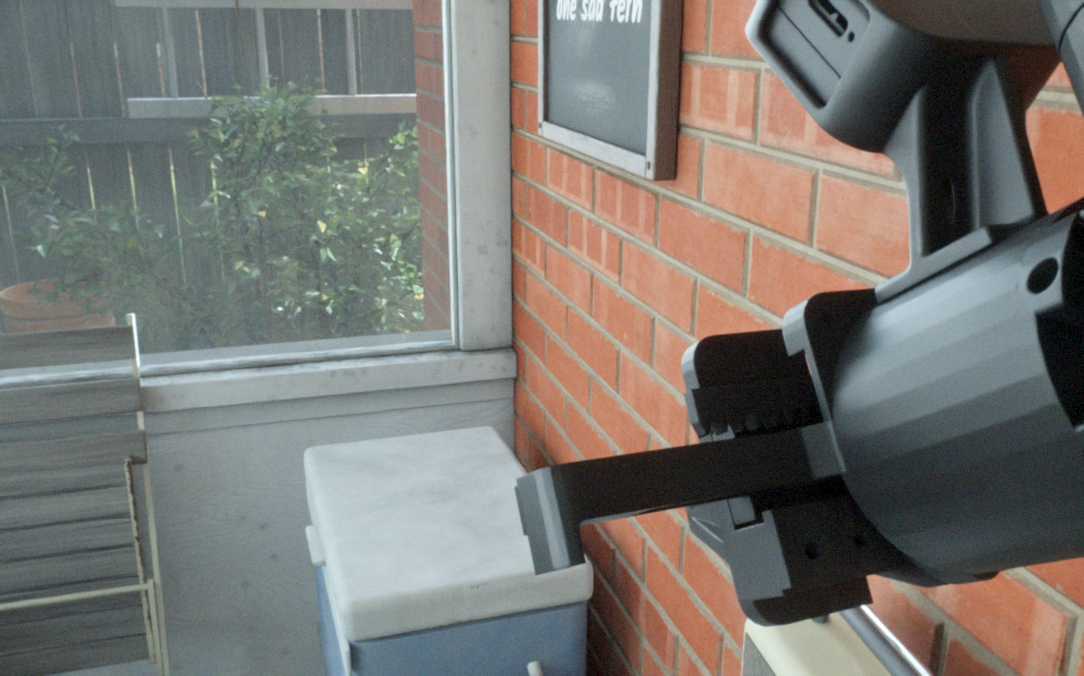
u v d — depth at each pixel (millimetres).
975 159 190
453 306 1743
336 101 3676
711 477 184
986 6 194
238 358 1682
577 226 1383
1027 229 168
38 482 1523
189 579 1731
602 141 1190
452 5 1578
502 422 1817
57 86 3573
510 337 1771
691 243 1039
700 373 214
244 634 1793
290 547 1769
